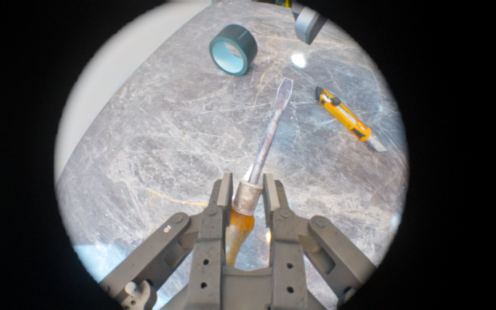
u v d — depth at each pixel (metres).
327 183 0.262
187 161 0.317
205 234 0.076
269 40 0.383
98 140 0.380
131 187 0.321
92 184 0.343
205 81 0.372
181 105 0.362
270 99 0.327
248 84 0.348
